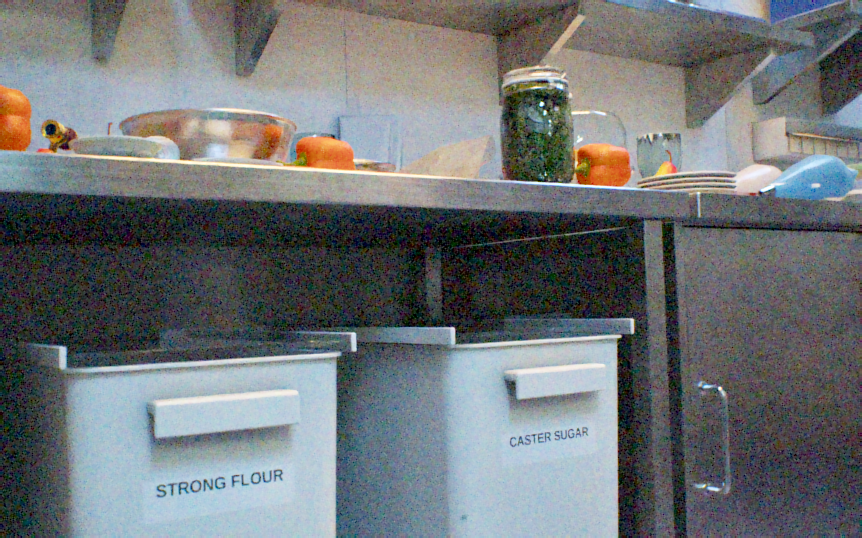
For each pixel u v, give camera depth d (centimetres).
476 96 207.8
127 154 96.3
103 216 112.0
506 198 120.7
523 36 203.8
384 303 191.7
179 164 96.5
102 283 160.2
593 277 161.0
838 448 167.3
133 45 165.3
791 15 257.2
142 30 166.3
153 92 166.9
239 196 100.1
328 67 187.1
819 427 164.4
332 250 185.6
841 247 171.0
